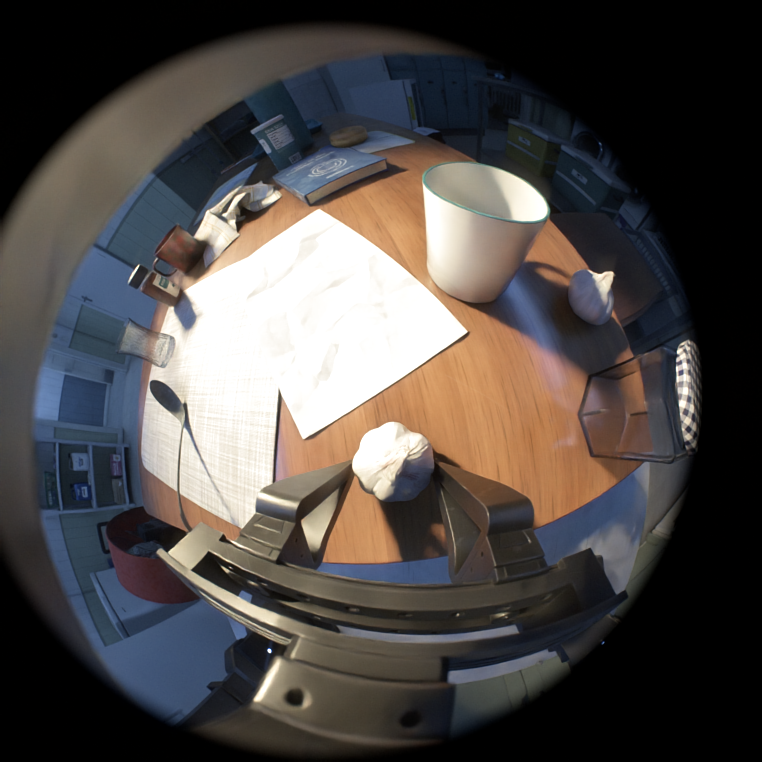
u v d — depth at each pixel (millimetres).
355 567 255
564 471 85
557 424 95
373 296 167
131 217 750
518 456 105
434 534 116
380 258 171
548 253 108
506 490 56
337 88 605
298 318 188
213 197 464
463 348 134
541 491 91
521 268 120
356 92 451
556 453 91
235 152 1360
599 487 64
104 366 1872
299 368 177
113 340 1932
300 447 166
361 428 151
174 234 250
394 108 527
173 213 911
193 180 907
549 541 149
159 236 1035
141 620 458
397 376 148
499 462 110
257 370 194
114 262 990
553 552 139
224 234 287
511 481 103
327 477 97
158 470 242
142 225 865
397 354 151
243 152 1412
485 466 114
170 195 766
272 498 72
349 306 173
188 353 252
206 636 475
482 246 79
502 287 109
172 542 609
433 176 82
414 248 163
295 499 70
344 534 139
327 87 685
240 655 131
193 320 266
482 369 126
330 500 108
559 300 103
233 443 189
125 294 1373
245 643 160
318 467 157
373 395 152
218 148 1161
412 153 196
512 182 59
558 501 82
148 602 632
